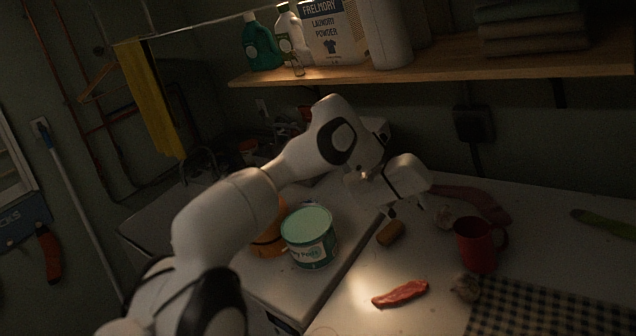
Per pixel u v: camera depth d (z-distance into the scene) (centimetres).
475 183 116.3
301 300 95.6
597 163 109.4
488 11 90.1
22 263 164.5
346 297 92.7
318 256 101.9
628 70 69.6
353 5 124.6
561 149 114.7
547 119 114.4
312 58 144.6
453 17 122.8
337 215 122.6
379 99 155.1
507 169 128.5
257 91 211.3
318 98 178.9
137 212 194.9
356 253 107.4
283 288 101.2
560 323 71.1
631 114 100.0
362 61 125.7
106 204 190.6
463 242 86.8
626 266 77.8
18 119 168.2
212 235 53.4
